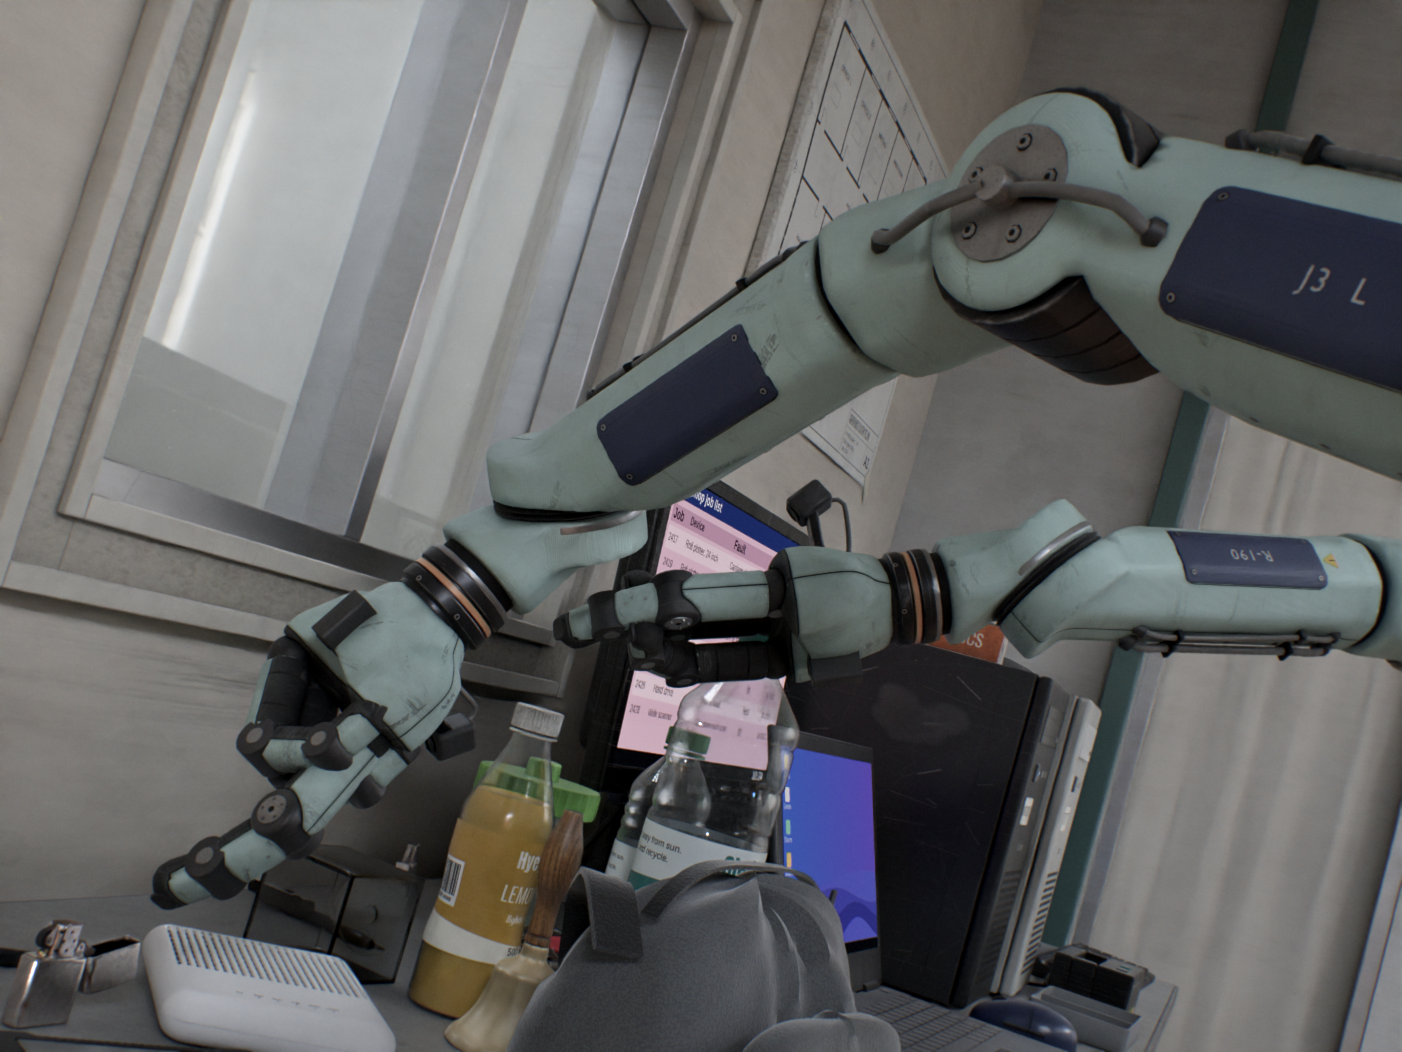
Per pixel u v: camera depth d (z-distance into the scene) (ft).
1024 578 3.194
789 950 2.844
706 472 2.697
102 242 3.341
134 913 3.656
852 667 3.214
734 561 5.054
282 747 2.714
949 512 10.271
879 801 5.704
